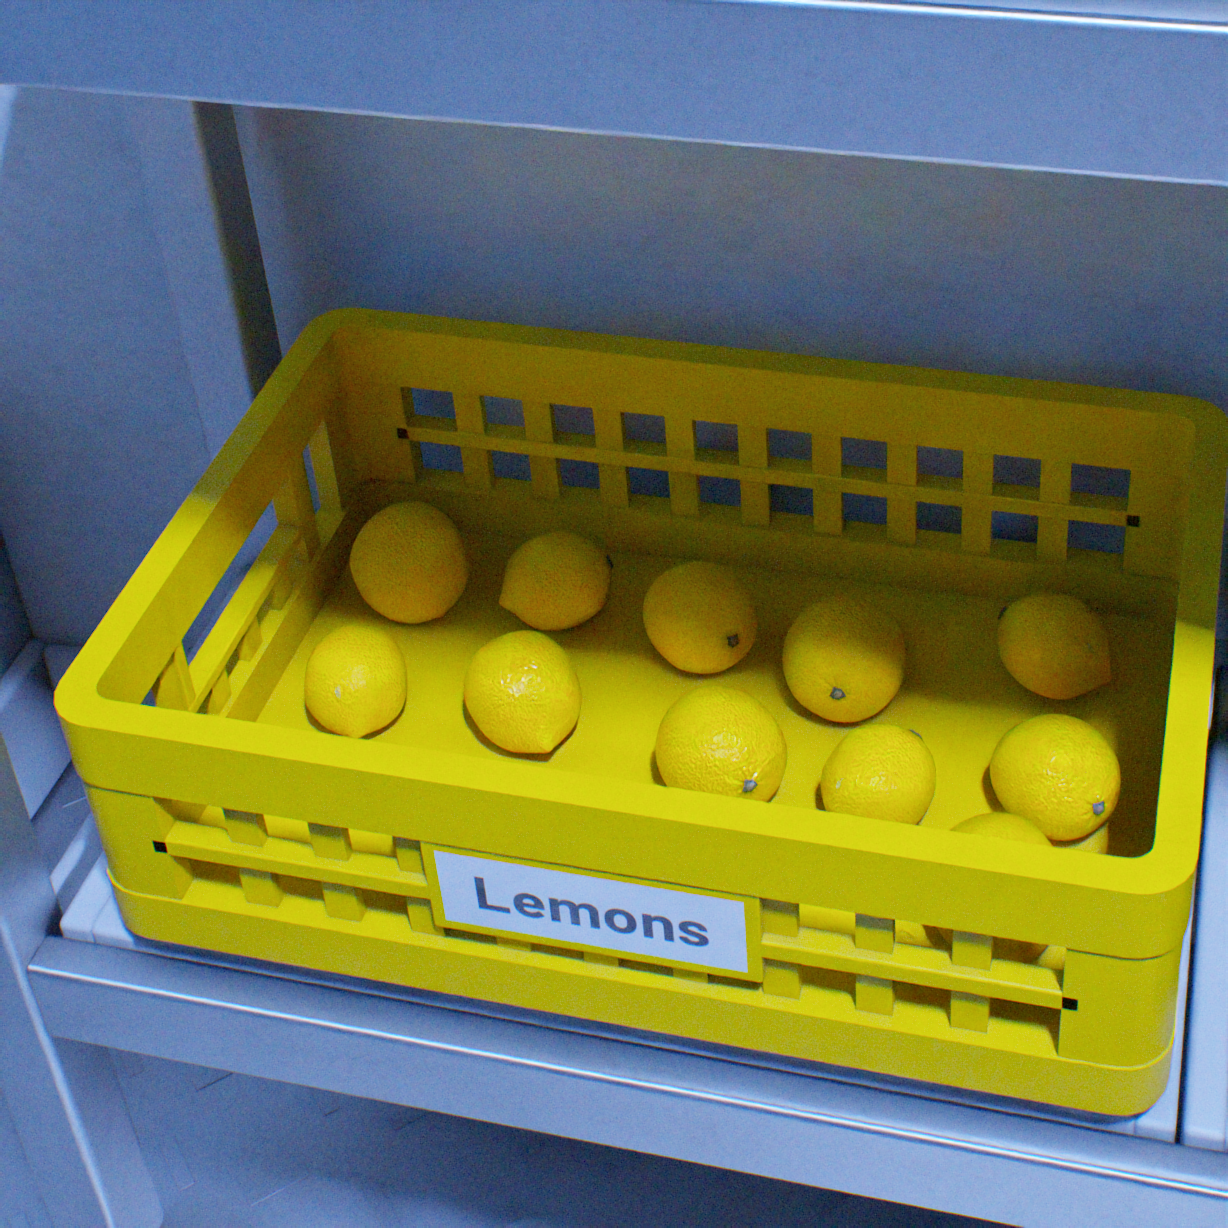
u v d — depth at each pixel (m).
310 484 1.030
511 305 0.935
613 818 0.669
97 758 0.718
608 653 0.879
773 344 0.912
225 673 0.832
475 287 0.934
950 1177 0.712
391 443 0.933
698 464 0.896
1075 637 0.825
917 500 0.877
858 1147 0.715
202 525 0.792
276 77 0.520
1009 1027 0.694
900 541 0.894
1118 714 0.836
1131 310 0.857
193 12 0.515
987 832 0.732
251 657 0.854
